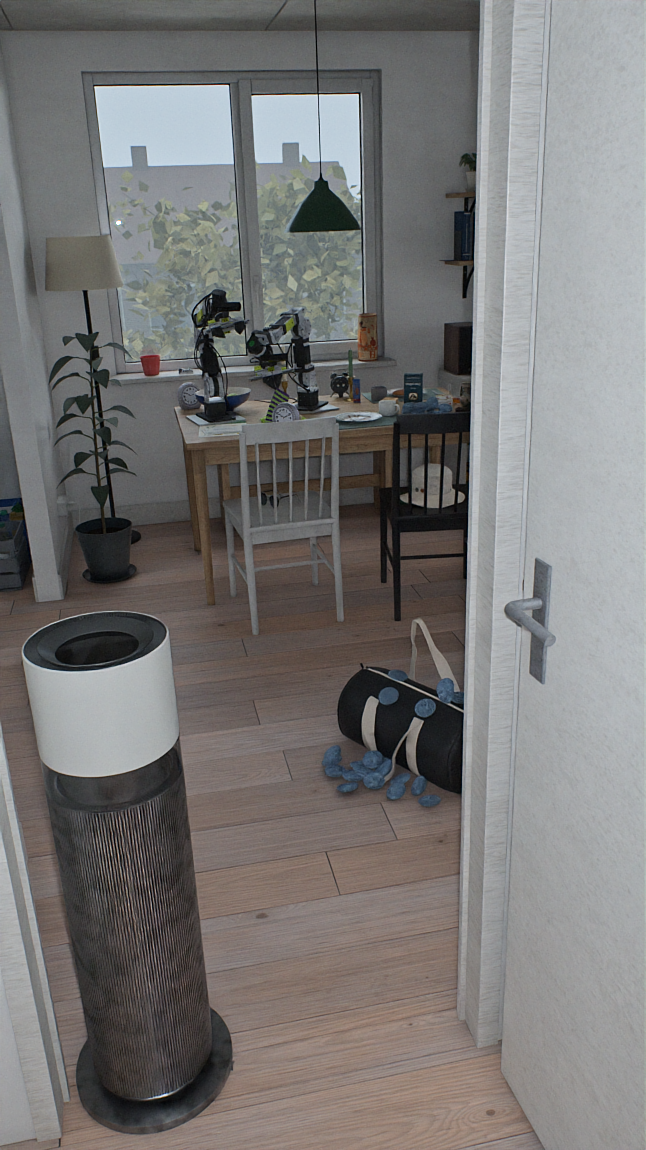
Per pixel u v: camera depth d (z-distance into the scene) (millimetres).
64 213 4604
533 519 1371
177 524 5225
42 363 4579
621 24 1021
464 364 5014
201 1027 1780
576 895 1405
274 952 2146
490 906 1749
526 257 1323
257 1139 1710
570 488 1259
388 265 5029
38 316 4641
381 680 2872
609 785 1269
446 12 4249
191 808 2685
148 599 4195
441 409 4153
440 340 5238
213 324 3818
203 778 2828
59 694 1432
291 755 2932
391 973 2074
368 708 2816
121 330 4927
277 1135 1717
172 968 1669
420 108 4780
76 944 1660
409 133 4812
